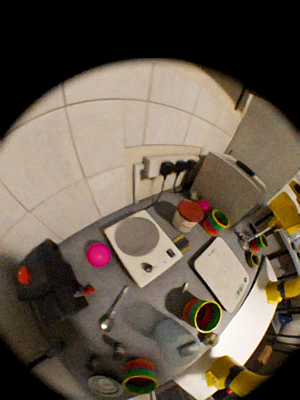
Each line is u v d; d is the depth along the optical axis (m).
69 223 0.233
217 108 0.129
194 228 0.344
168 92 0.078
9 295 0.090
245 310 0.348
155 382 0.092
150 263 0.223
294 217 0.131
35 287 0.100
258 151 0.235
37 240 0.179
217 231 0.317
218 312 0.179
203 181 0.341
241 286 0.252
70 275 0.201
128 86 0.051
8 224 0.087
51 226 0.192
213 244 0.306
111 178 0.220
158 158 0.221
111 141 0.141
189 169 0.294
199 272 0.259
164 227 0.328
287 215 0.143
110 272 0.247
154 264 0.223
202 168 0.310
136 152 0.200
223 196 0.307
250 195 0.221
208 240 0.331
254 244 0.333
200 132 0.213
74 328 0.162
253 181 0.212
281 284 0.311
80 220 0.255
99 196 0.240
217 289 0.242
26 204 0.107
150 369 0.120
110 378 0.098
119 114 0.098
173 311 0.223
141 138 0.168
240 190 0.242
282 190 0.536
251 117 0.137
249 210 0.247
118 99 0.070
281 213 0.153
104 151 0.151
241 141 0.271
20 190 0.081
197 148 0.285
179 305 0.232
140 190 0.331
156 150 0.223
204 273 0.260
